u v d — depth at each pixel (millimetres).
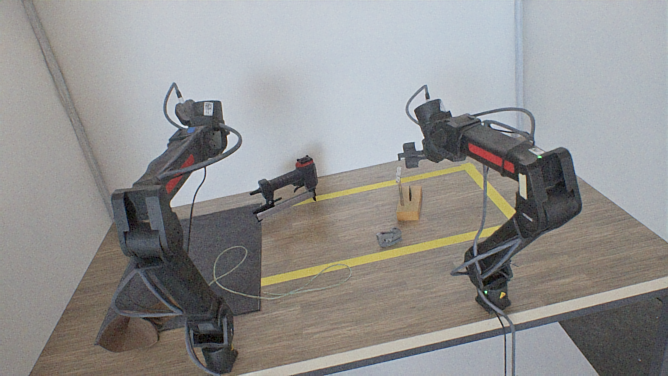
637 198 1196
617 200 1281
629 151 1190
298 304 1150
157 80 1543
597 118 1295
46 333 1181
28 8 1394
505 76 1683
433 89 1671
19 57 1314
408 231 1346
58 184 1390
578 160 1433
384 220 1418
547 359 1631
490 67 1663
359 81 1627
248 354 1031
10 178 1168
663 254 1084
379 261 1246
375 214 1456
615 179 1271
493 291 995
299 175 1527
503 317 1008
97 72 1509
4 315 1043
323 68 1594
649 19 1029
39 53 1428
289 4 1497
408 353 1030
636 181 1187
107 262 1468
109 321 1202
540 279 1084
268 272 1285
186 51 1517
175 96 1572
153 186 779
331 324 1071
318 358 991
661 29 1001
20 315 1097
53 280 1262
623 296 1028
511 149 803
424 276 1163
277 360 1003
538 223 751
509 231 859
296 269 1276
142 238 783
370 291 1148
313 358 991
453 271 903
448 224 1343
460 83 1674
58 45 1461
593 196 1343
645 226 1185
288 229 1464
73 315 1256
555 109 1503
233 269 1312
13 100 1246
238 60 1549
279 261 1322
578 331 2000
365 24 1551
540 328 1757
